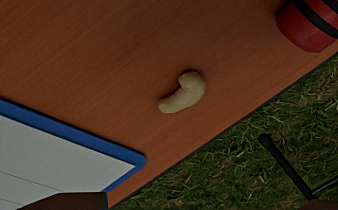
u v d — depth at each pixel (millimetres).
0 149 353
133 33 327
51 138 358
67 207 170
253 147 1713
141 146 392
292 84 393
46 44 316
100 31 320
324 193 1993
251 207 1925
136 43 333
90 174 390
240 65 366
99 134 374
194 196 1796
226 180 1786
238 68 368
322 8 320
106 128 372
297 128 1710
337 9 318
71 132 361
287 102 1620
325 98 1653
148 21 325
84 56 329
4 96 332
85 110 357
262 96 391
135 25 324
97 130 371
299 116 1675
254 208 1934
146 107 369
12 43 310
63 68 331
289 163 1658
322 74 1582
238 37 350
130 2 313
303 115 1677
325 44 332
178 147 403
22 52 316
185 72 358
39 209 168
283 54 370
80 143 370
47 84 335
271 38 358
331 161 1874
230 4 332
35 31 309
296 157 1805
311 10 322
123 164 392
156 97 365
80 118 360
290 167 1650
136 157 393
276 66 376
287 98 1609
